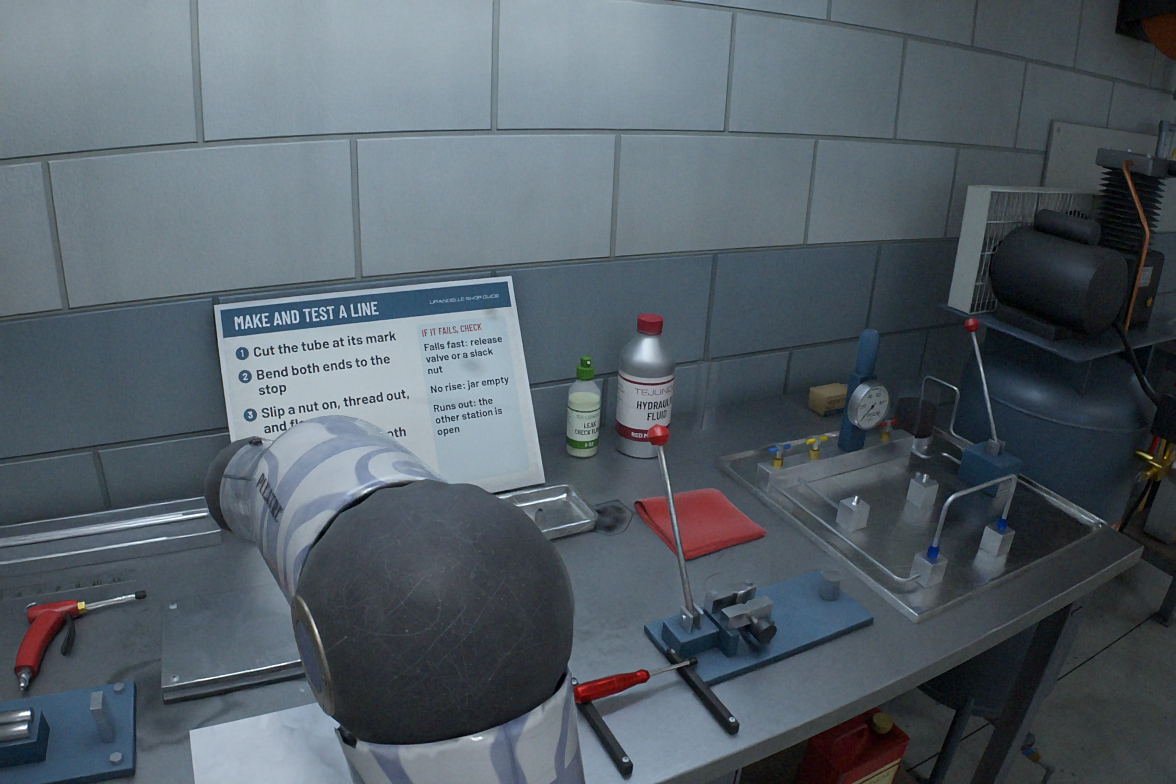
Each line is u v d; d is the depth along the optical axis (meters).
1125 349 1.257
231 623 0.822
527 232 1.189
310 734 0.704
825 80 1.327
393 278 1.122
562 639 0.248
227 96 0.935
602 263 1.264
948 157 1.528
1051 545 1.043
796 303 1.478
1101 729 1.806
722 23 1.202
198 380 1.046
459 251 1.152
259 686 0.757
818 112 1.344
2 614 0.802
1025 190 1.359
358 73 0.998
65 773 0.602
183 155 0.936
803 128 1.342
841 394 1.456
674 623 0.842
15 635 0.773
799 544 1.056
